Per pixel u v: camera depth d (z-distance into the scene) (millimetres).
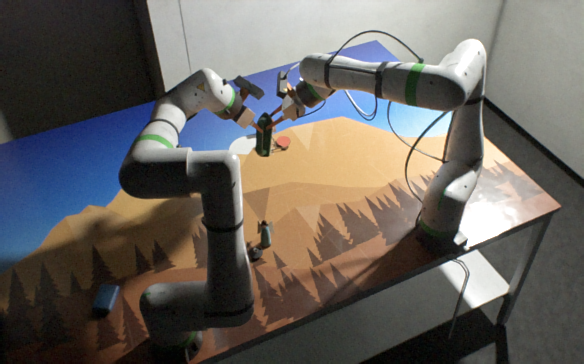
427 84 1606
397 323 2418
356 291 1856
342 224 2063
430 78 1605
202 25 2638
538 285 2821
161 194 1391
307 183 2216
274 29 2821
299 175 2248
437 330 2650
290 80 2714
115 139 2420
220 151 1412
